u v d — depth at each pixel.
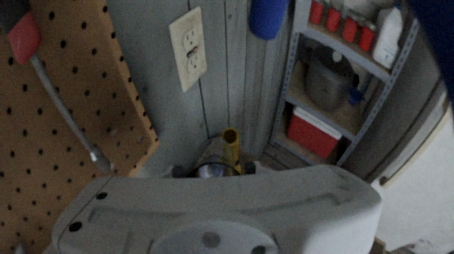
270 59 0.713
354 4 0.800
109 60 0.145
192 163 0.439
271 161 1.421
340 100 0.957
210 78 0.374
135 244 0.054
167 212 0.078
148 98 0.242
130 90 0.184
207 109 0.411
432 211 0.384
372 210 0.052
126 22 0.165
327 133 1.125
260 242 0.055
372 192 0.063
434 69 0.296
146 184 0.101
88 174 0.157
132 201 0.082
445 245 0.390
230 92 0.487
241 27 0.406
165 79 0.260
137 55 0.198
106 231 0.057
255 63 0.576
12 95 0.055
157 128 0.282
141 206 0.079
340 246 0.050
